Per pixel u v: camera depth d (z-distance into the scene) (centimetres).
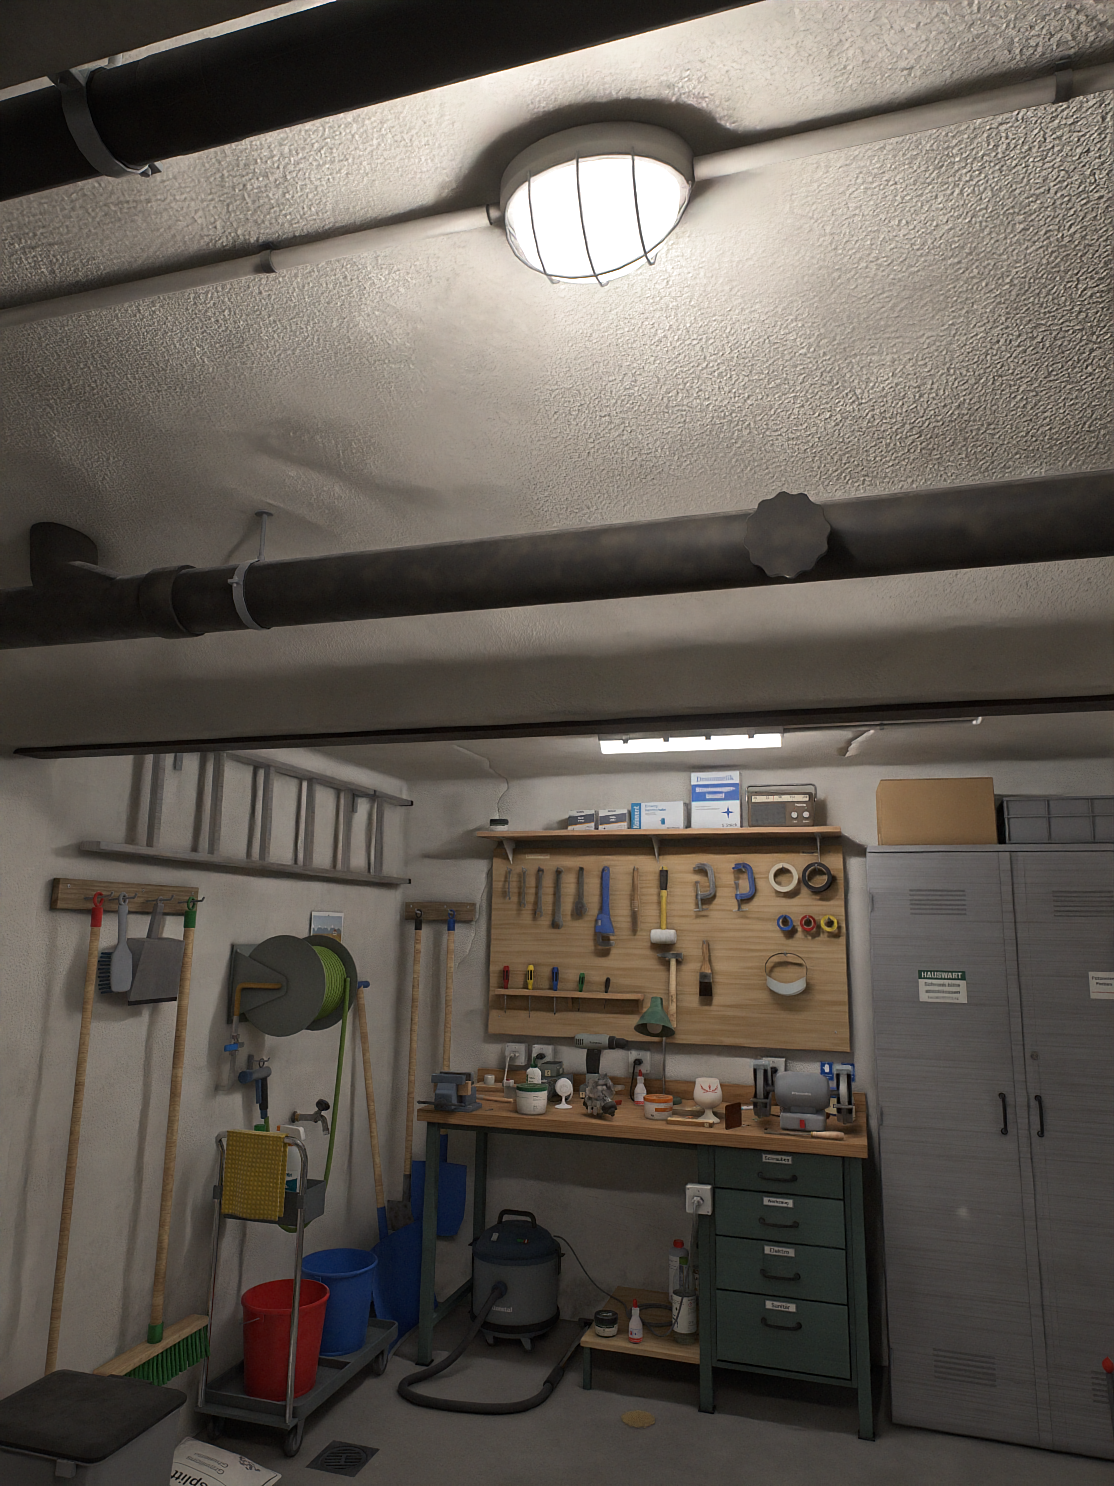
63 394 135.1
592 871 413.5
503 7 53.9
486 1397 322.4
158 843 281.3
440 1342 364.2
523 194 92.9
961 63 82.4
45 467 153.9
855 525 127.1
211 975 312.6
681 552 134.0
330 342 122.0
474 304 114.3
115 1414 208.6
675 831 385.2
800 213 99.2
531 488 150.9
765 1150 322.0
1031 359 119.3
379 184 96.5
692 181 92.1
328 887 383.4
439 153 92.6
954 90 85.0
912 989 329.1
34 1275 243.3
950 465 138.3
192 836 306.4
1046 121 88.0
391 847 437.0
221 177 96.1
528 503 154.7
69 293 114.2
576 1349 354.2
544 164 90.1
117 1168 270.7
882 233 101.6
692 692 181.0
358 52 56.7
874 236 102.1
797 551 125.2
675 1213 382.8
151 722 217.4
